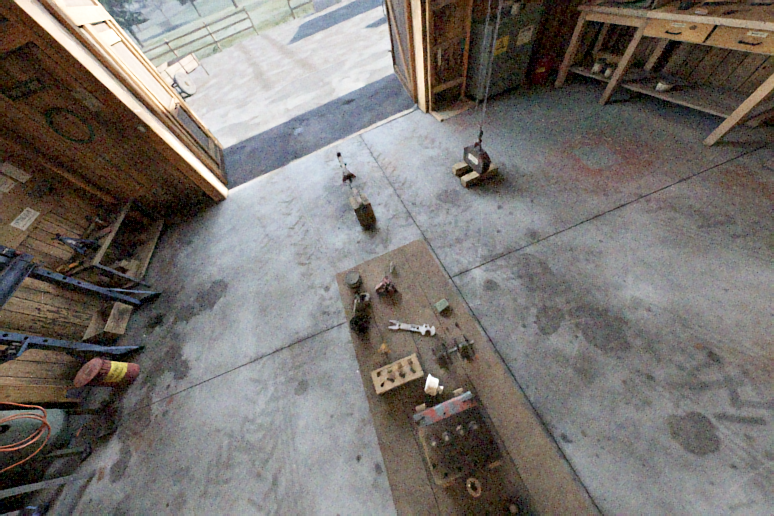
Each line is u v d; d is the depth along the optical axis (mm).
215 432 1787
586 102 2922
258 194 3580
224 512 1500
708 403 1260
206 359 2167
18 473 1832
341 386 1754
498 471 767
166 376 2169
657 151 2253
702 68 2345
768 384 1246
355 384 1739
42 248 2497
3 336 1779
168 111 3364
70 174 2922
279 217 3123
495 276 1944
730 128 2004
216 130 5719
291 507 1435
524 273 1900
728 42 1828
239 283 2614
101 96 2432
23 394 1923
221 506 1522
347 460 1497
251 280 2596
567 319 1643
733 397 1251
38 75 2304
